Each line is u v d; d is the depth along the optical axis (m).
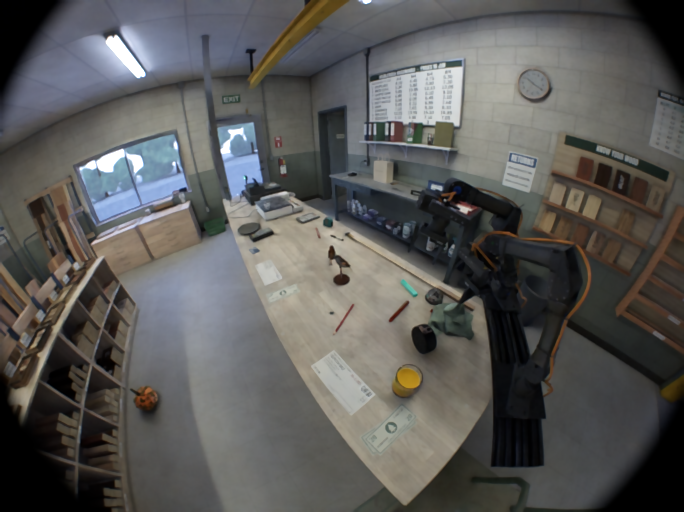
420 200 0.580
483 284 0.568
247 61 2.199
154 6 0.499
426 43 1.567
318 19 0.838
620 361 0.696
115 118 1.683
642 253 0.586
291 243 1.271
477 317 0.697
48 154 0.969
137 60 1.032
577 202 1.042
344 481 0.667
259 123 3.399
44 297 0.519
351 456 0.806
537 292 1.487
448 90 1.671
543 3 0.463
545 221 1.347
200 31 1.092
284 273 1.003
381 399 0.474
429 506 0.397
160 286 2.102
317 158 4.447
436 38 1.450
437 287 0.854
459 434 0.347
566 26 0.483
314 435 0.925
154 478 0.403
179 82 2.125
